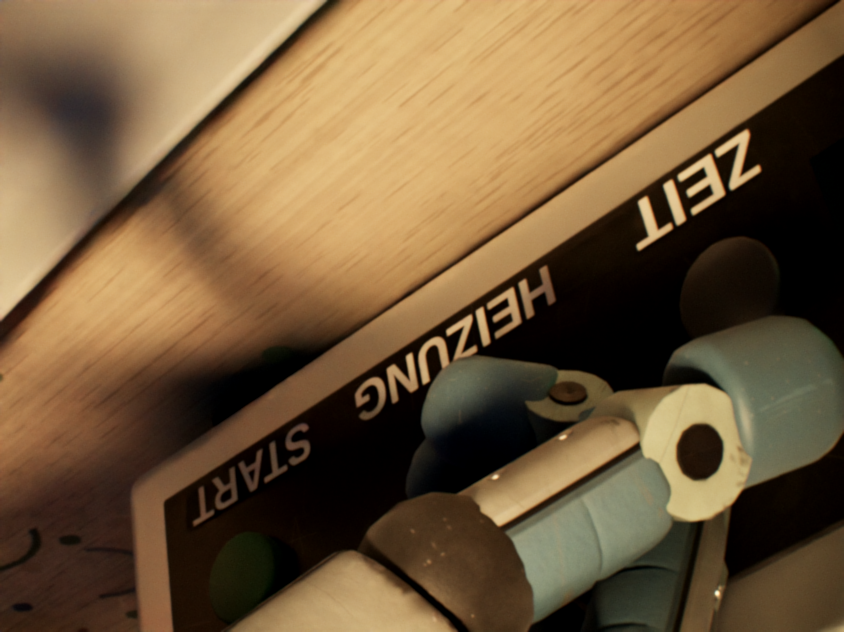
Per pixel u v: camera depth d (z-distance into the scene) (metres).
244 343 0.313
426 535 0.134
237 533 0.290
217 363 0.318
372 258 0.292
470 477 0.193
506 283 0.256
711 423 0.143
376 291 0.302
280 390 0.298
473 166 0.271
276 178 0.269
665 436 0.141
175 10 0.225
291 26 0.207
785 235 0.213
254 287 0.296
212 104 0.219
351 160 0.267
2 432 0.333
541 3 0.237
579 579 0.138
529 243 0.258
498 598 0.133
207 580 0.292
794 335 0.148
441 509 0.136
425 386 0.263
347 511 0.268
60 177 0.248
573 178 0.277
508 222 0.287
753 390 0.143
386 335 0.279
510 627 0.133
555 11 0.239
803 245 0.209
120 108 0.237
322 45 0.241
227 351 0.315
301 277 0.295
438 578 0.132
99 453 0.345
